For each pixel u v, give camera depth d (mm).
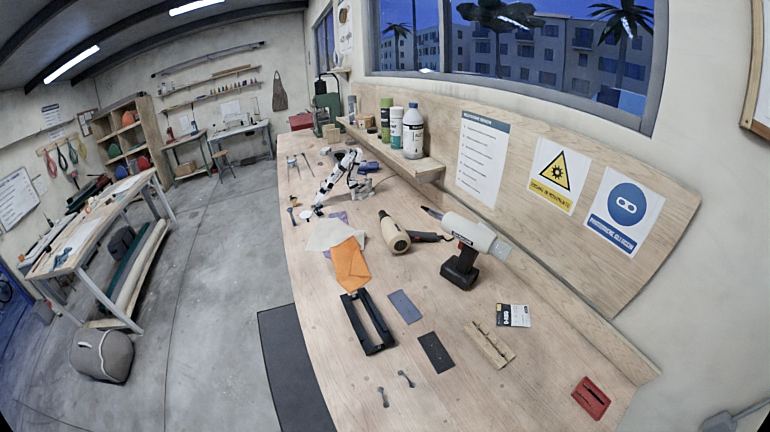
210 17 2205
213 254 1885
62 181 1098
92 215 925
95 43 810
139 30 1395
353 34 1461
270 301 1493
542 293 548
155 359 777
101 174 1975
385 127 1112
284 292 1584
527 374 356
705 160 122
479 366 409
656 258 224
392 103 1062
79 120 1435
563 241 469
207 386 774
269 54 3559
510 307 537
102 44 1031
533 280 581
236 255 1907
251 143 4214
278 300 1510
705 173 125
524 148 540
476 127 690
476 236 538
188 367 841
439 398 351
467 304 583
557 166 455
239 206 2694
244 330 1229
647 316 232
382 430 290
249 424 644
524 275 616
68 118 1156
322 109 2066
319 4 2182
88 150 1741
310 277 696
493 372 386
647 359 192
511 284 621
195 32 2587
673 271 189
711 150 107
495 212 703
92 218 886
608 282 339
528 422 246
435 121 885
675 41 114
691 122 138
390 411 331
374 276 703
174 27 1946
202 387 755
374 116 1442
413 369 426
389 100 1044
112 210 1014
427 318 557
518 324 484
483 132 668
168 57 2531
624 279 297
